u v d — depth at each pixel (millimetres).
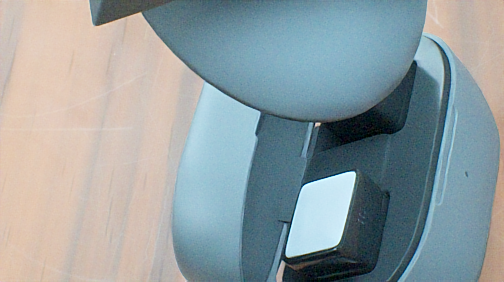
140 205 353
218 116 248
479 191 260
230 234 237
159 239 338
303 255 246
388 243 246
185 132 359
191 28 134
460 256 250
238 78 136
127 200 359
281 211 272
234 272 238
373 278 243
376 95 145
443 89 262
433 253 244
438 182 250
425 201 247
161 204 347
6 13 491
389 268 242
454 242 249
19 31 473
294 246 248
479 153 263
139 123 378
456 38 305
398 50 144
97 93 406
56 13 460
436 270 245
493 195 266
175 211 243
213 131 246
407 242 243
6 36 478
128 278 337
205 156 243
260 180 277
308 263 246
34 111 428
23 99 438
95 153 385
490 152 267
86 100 408
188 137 249
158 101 378
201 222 239
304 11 135
